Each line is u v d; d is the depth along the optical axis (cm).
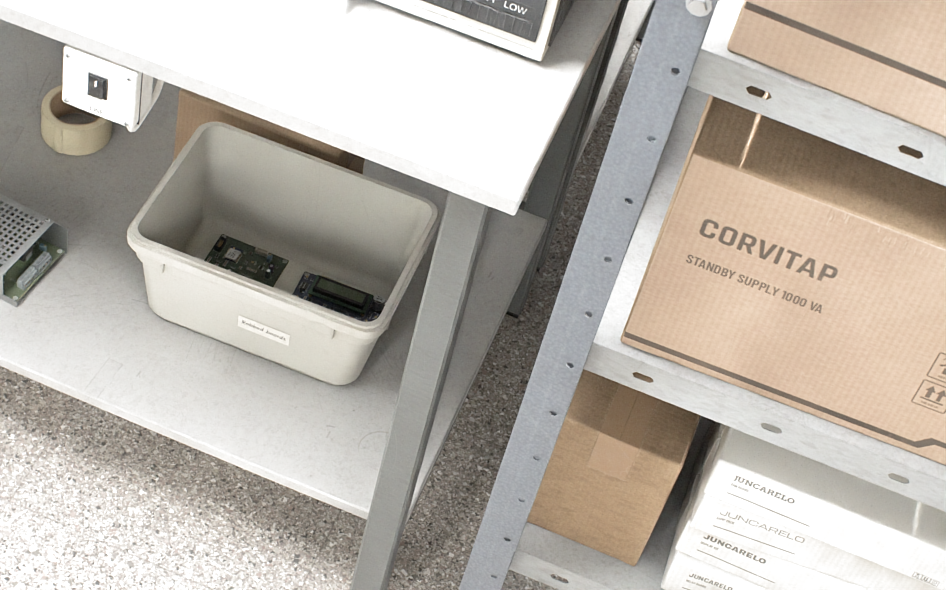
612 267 155.4
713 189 153.6
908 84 138.7
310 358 212.7
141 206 231.5
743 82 143.3
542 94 164.3
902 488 169.2
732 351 166.3
